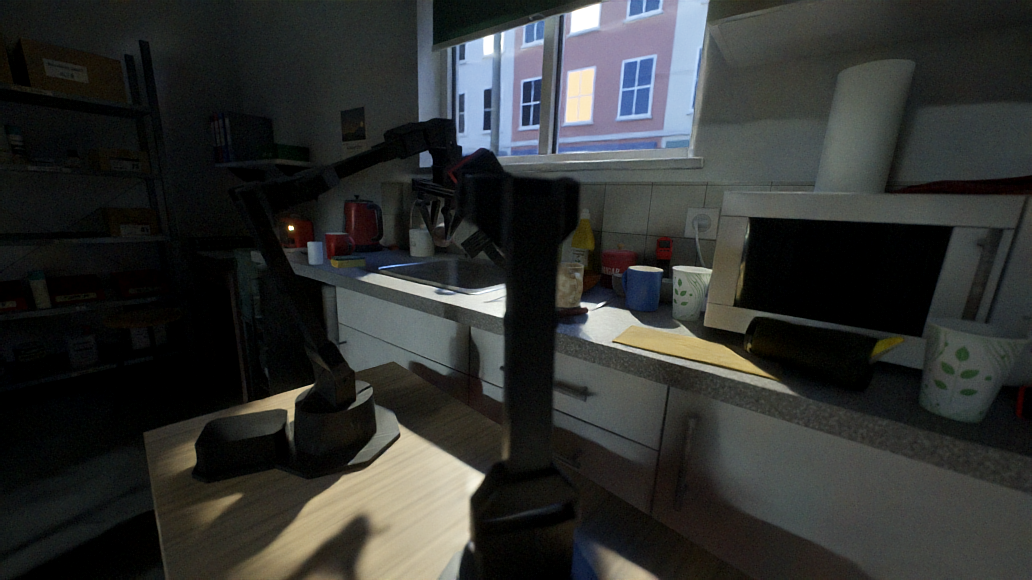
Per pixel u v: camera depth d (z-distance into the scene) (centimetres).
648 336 69.6
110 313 244.4
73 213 225.2
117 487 145.8
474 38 153.0
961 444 41.2
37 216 214.9
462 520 51.4
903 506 47.9
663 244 106.4
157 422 187.5
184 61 252.4
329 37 203.8
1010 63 72.8
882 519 49.4
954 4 65.6
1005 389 54.1
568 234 33.5
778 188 96.5
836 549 52.9
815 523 53.9
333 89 209.0
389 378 91.3
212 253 232.1
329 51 205.8
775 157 96.6
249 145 243.9
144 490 144.9
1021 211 49.2
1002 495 42.7
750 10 71.2
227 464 57.8
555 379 77.4
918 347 56.0
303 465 59.4
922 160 81.5
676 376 58.5
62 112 215.9
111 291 234.1
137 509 136.2
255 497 53.9
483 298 93.2
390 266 132.0
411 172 180.9
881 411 46.4
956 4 65.6
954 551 45.7
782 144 95.4
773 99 95.1
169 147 253.5
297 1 217.0
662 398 64.5
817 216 60.6
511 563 34.0
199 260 212.3
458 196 35.5
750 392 52.7
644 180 116.9
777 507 56.5
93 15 219.0
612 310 87.2
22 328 217.3
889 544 49.3
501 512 32.9
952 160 79.0
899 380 55.6
